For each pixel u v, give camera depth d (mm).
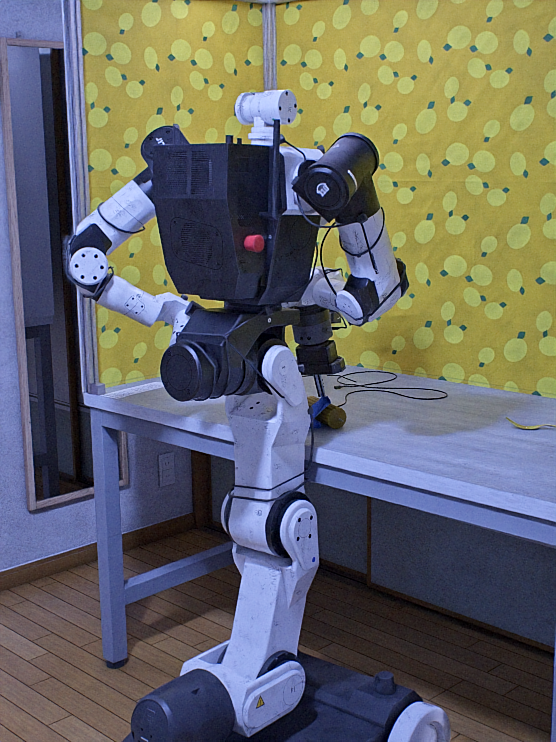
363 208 1996
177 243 2075
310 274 2358
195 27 2969
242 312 2107
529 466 2123
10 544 3543
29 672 2973
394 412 2579
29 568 3597
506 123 2672
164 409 2647
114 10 2770
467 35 2710
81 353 2834
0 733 2661
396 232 2962
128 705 2786
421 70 2823
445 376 2922
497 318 2778
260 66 3164
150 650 3093
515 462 2152
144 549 3888
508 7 2619
